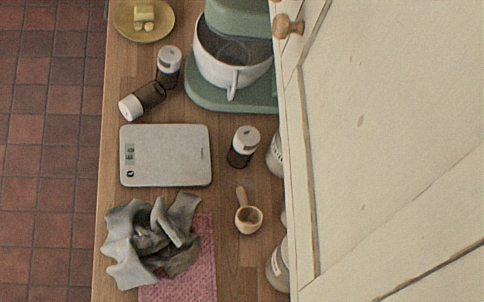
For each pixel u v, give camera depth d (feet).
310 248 2.024
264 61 3.817
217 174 4.256
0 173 7.571
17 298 7.075
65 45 8.168
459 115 1.092
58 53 8.127
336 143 1.840
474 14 1.007
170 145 4.264
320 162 2.003
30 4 8.411
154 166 4.214
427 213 1.191
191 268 4.032
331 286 1.794
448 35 1.117
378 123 1.506
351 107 1.705
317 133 2.038
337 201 1.826
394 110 1.404
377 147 1.514
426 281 1.189
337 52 1.819
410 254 1.268
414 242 1.250
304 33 2.109
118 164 4.287
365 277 1.527
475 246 1.011
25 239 7.297
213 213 4.165
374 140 1.534
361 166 1.628
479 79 1.010
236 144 3.981
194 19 4.684
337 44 1.817
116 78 4.512
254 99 4.310
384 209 1.468
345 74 1.751
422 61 1.243
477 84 1.018
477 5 0.992
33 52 8.139
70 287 7.108
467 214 1.030
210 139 4.342
